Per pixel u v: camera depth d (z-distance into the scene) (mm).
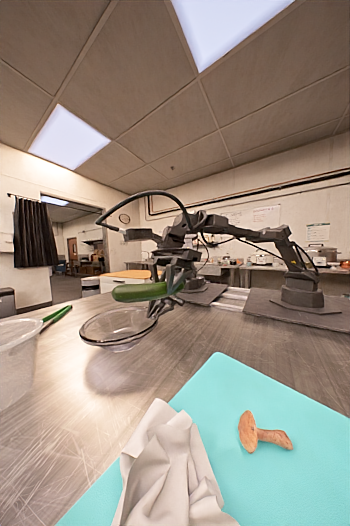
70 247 6509
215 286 856
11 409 210
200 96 1339
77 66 1107
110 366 287
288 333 392
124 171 2549
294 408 203
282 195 2124
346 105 1446
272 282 2314
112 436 177
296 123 1642
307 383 244
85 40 976
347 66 1134
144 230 248
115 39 974
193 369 277
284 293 559
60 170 2367
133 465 117
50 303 2289
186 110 1469
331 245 1909
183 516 106
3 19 884
